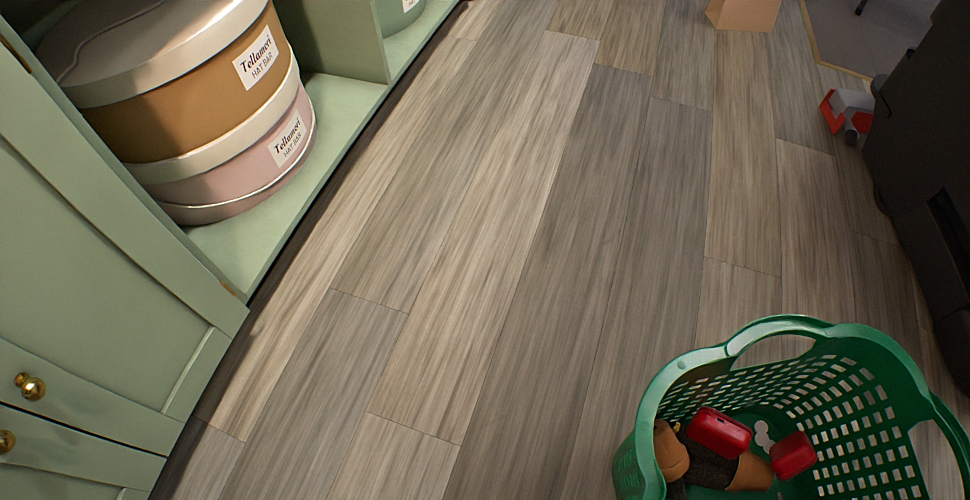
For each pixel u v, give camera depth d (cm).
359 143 109.3
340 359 80.3
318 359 80.2
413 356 80.9
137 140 63.7
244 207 83.9
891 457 68.8
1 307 33.9
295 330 83.1
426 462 71.1
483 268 90.7
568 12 142.5
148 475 57.0
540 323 84.5
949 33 72.3
